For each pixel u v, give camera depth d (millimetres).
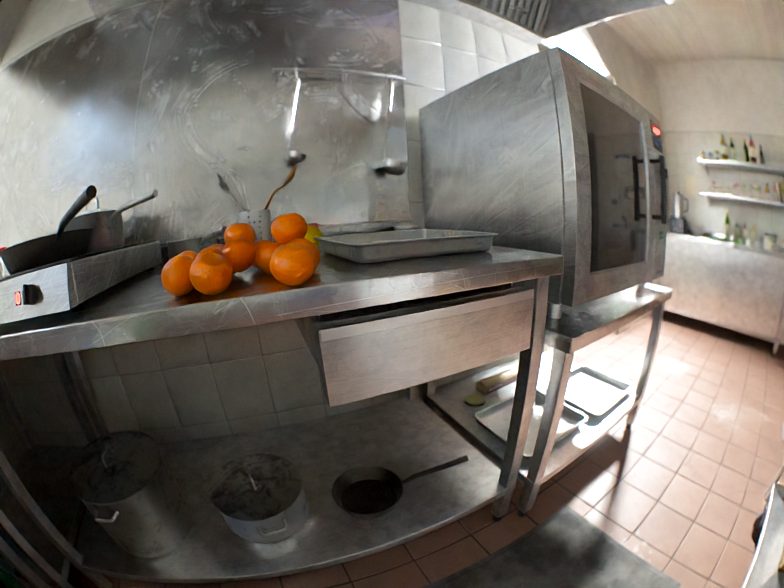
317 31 893
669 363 1632
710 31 927
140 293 432
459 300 590
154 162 776
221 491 625
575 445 906
